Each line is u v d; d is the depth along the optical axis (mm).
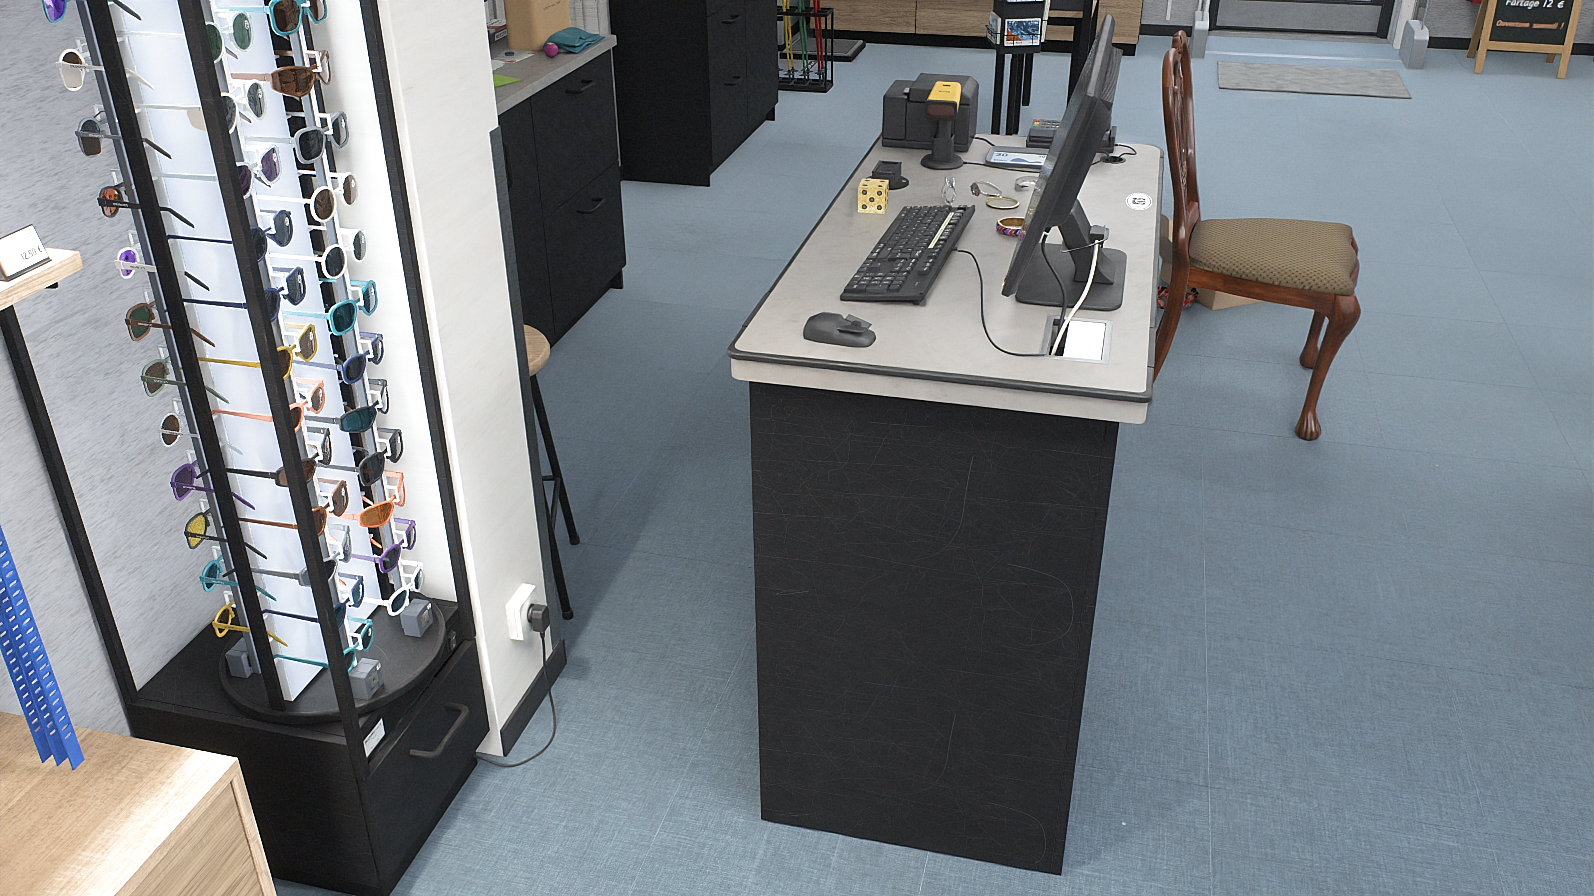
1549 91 7071
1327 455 3672
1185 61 3857
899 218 2436
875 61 7796
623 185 5805
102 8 1612
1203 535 3324
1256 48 8008
